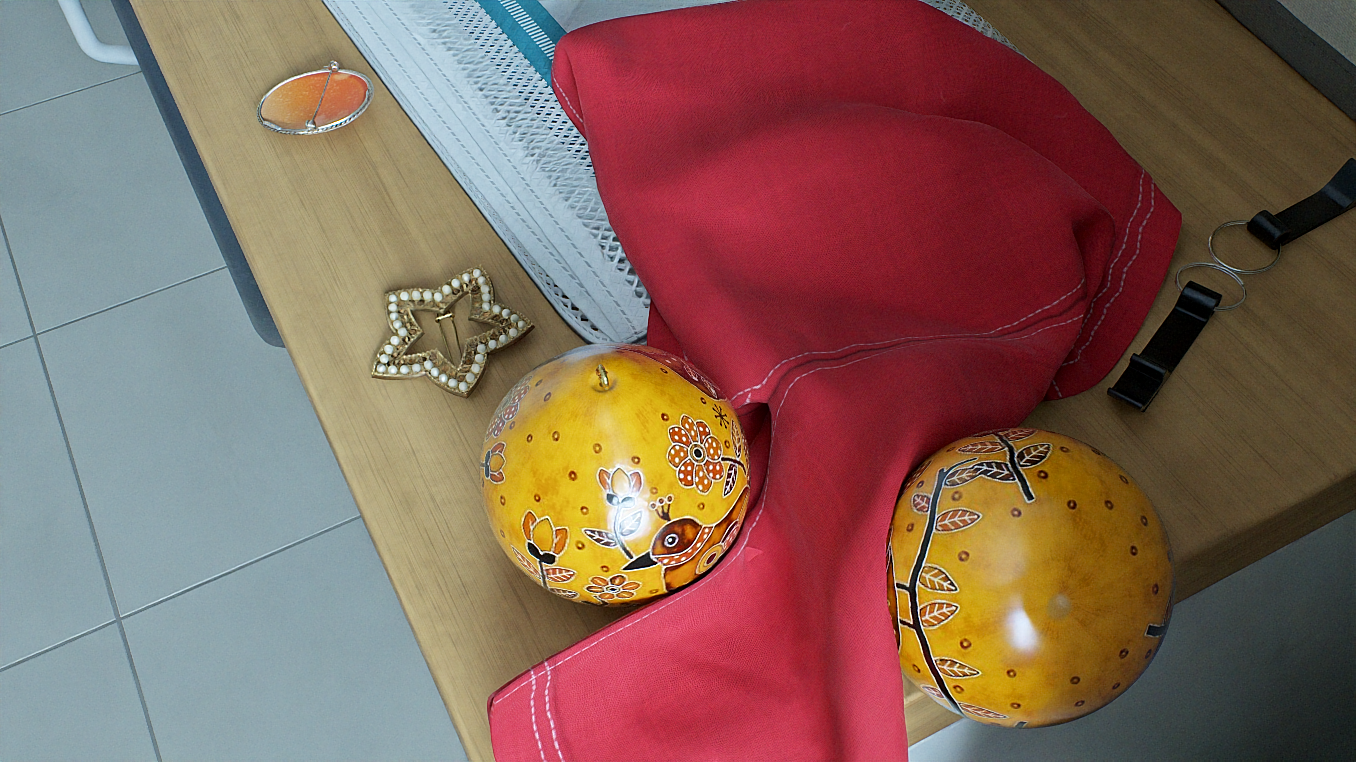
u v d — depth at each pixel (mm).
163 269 1734
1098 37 563
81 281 1725
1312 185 505
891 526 349
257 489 1518
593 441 350
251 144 535
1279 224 480
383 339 470
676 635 382
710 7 535
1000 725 348
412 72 550
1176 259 484
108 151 1878
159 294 1707
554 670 356
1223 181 508
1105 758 549
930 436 366
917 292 450
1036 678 330
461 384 448
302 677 1373
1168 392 447
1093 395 447
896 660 342
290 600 1428
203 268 1734
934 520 336
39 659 1394
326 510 1498
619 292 468
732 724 366
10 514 1506
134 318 1683
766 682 375
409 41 557
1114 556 328
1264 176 509
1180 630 463
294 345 469
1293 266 480
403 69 552
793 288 455
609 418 350
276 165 527
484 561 413
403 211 509
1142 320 463
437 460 437
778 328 428
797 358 412
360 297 482
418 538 419
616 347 376
